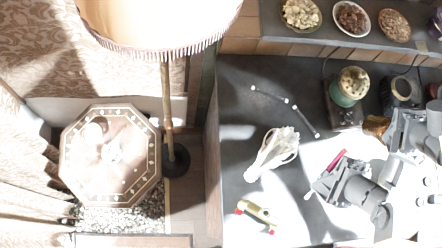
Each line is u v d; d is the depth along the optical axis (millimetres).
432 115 545
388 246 473
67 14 790
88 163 1221
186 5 396
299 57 1049
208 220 1565
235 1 462
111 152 1189
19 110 1275
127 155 1247
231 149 947
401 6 727
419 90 1003
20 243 1129
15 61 986
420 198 961
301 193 936
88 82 1188
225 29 495
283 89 1013
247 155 947
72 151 1225
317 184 723
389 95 988
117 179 1219
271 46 982
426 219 957
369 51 1010
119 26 415
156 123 1719
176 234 1721
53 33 860
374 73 1071
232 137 956
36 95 1266
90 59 1030
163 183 1797
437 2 735
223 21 464
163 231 1724
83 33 883
